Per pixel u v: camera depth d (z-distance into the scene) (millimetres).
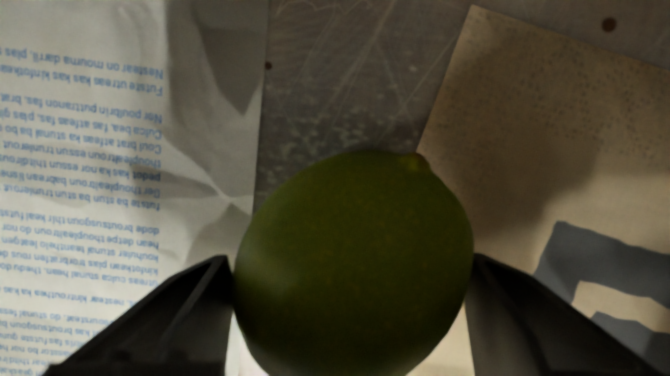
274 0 134
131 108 143
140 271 158
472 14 134
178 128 144
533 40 136
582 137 143
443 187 109
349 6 134
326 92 141
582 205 149
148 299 104
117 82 140
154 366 59
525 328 84
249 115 143
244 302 107
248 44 137
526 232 152
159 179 149
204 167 148
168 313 110
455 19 135
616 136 143
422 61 139
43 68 140
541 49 136
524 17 135
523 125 142
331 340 94
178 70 139
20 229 154
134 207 152
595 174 146
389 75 140
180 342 88
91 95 142
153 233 154
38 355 167
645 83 139
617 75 138
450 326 105
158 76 140
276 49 138
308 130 145
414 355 101
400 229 94
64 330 164
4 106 143
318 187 102
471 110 141
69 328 164
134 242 155
